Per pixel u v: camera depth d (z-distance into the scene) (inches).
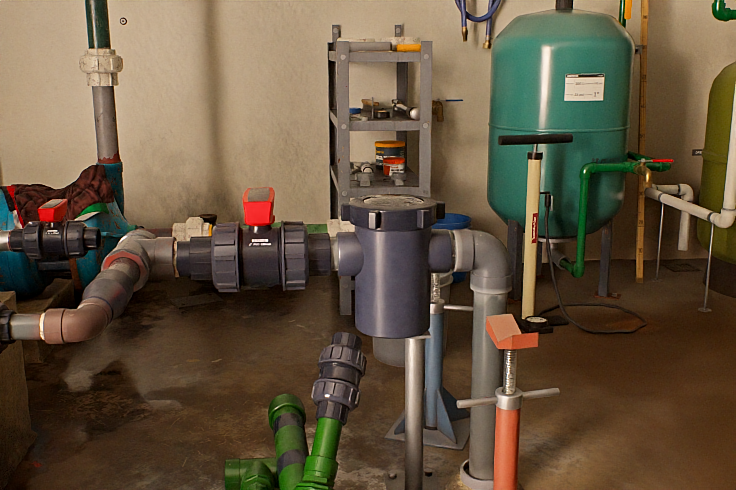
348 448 66.30
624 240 123.66
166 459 64.62
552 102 95.41
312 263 53.01
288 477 54.32
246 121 113.43
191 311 101.07
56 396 76.42
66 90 109.91
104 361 84.96
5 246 57.95
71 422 71.08
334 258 53.33
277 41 111.34
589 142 96.30
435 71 114.59
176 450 66.06
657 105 119.21
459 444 66.42
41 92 109.63
